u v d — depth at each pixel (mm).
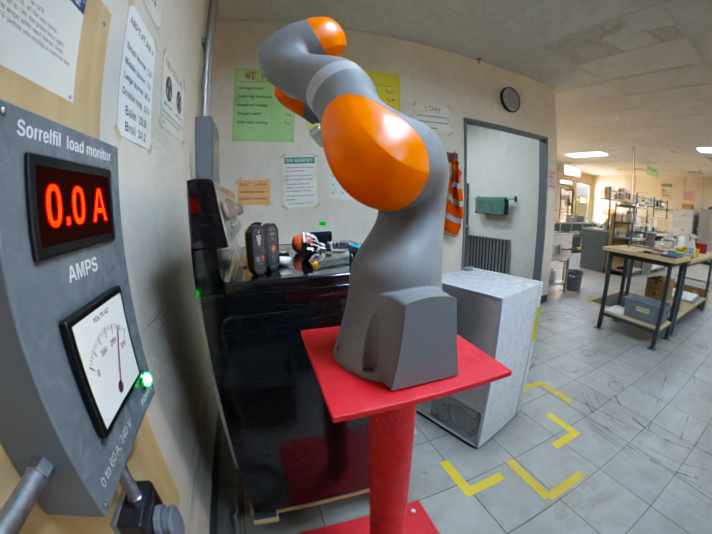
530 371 2168
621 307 2876
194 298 1435
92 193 319
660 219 6253
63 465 205
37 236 207
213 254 719
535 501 1061
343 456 987
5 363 171
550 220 3555
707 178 6489
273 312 801
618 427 1406
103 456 271
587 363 2183
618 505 917
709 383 1554
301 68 543
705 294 2961
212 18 1436
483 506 1084
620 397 1677
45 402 194
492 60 2722
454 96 2748
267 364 824
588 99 3315
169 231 1066
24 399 183
